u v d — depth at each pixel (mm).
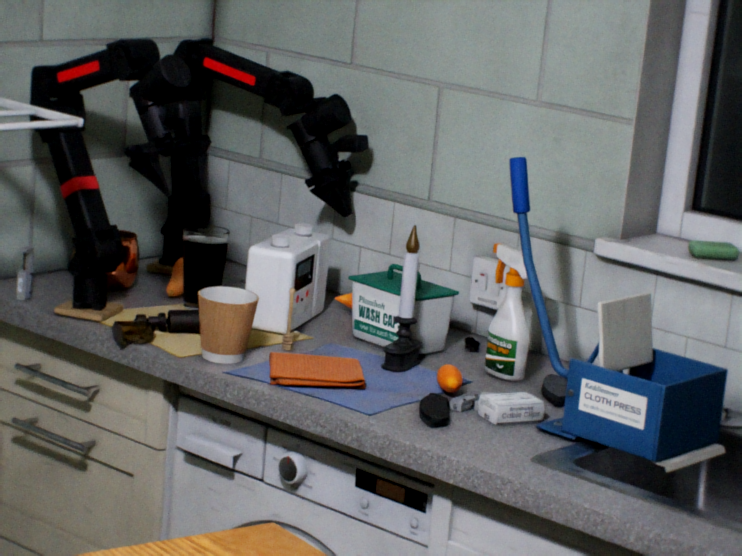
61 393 3610
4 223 3758
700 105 3468
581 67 3470
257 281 3542
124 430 3506
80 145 3568
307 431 3246
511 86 3576
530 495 2868
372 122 3806
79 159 3555
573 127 3496
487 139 3626
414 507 3107
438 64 3682
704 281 3315
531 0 3525
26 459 3712
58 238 3868
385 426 3081
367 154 3824
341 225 3881
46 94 3552
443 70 3676
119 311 3598
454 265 3703
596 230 3489
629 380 3008
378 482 3151
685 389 3015
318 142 3738
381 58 3773
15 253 3794
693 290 3363
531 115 3554
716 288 3333
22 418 3693
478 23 3609
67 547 3649
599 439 3058
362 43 3800
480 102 3627
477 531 3005
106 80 3477
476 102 3633
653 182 3498
